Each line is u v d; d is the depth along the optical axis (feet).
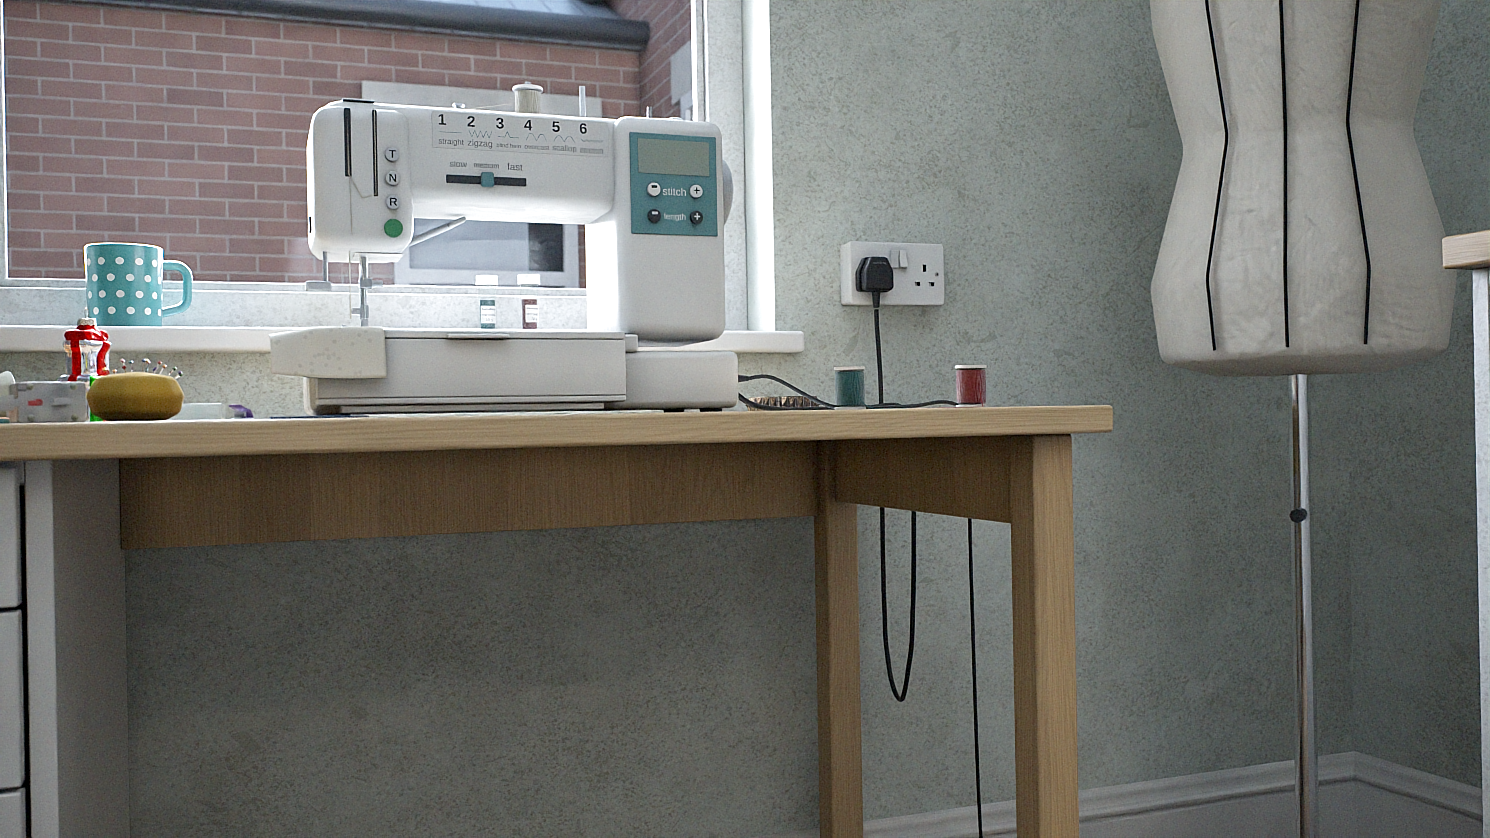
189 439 3.063
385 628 5.139
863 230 5.906
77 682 3.465
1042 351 6.246
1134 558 6.430
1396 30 5.052
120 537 4.596
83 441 2.983
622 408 4.119
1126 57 6.433
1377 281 5.001
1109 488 6.380
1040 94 6.252
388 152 3.898
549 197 4.124
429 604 5.201
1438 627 6.421
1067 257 6.301
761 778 5.709
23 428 2.939
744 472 5.441
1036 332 6.234
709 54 5.993
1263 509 6.723
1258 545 6.709
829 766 5.497
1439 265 5.024
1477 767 6.229
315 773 5.041
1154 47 6.495
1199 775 6.537
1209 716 6.589
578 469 5.186
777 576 5.743
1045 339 6.252
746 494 5.444
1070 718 4.048
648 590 5.529
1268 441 6.737
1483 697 4.165
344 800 5.079
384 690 5.136
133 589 4.815
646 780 5.520
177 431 3.054
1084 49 6.344
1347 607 6.922
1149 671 6.458
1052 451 4.031
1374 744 6.804
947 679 6.047
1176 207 5.522
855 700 5.519
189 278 5.054
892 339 5.956
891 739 5.940
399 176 3.910
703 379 4.201
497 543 5.300
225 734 4.925
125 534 4.596
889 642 5.940
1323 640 6.861
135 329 4.721
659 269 4.194
